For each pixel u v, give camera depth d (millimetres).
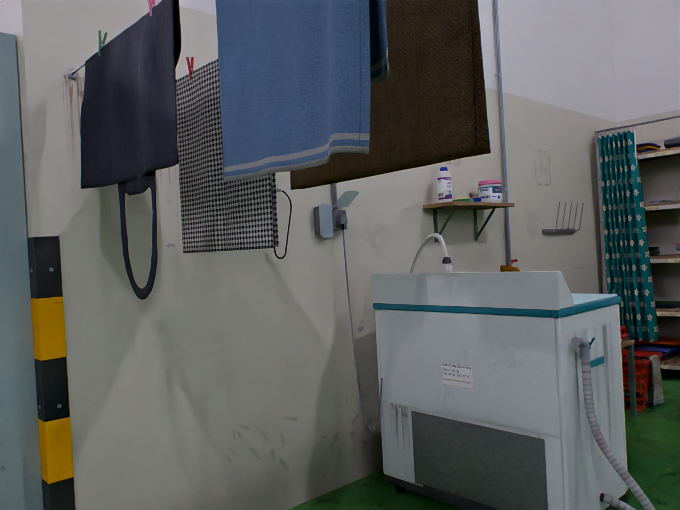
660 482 2453
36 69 1801
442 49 1164
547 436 1940
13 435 1788
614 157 4208
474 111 1130
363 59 878
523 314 1980
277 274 2397
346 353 2643
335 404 2588
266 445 2333
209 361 2173
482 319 2109
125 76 1550
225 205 1819
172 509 2056
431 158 1198
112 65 1598
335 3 895
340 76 886
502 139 3532
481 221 3397
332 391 2579
